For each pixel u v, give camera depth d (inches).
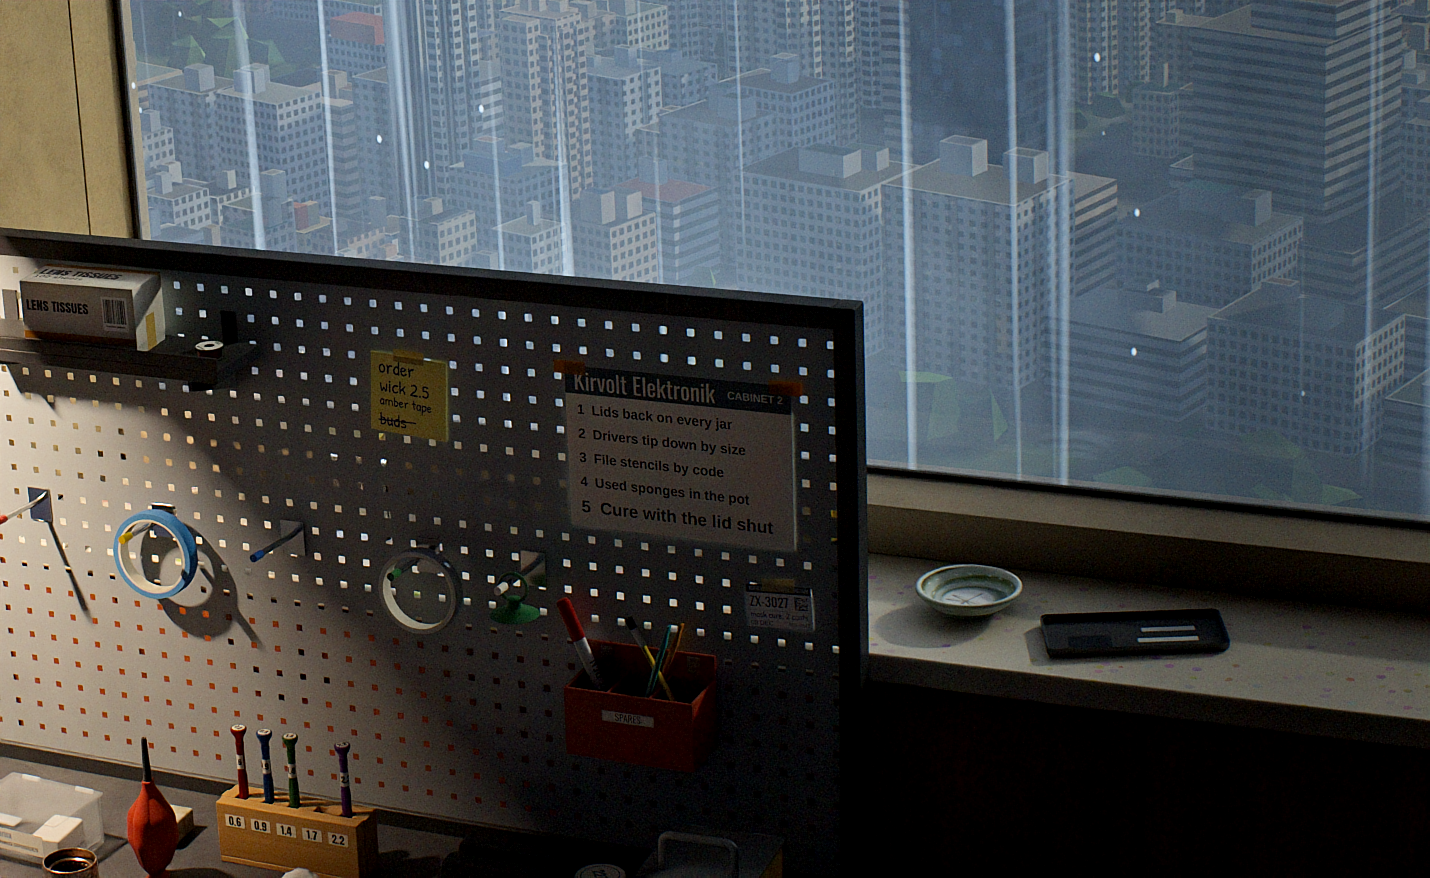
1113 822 109.31
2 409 124.88
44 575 126.22
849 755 110.92
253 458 119.82
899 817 113.38
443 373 114.74
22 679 128.30
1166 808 108.14
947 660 110.01
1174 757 107.48
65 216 130.94
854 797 111.29
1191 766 107.26
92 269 119.89
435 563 115.99
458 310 113.79
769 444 109.25
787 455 109.03
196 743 124.97
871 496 119.79
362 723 120.87
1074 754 109.34
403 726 120.00
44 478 124.84
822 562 109.62
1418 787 103.37
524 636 116.30
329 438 117.94
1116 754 108.55
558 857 114.04
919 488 120.12
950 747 111.62
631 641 114.19
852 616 109.36
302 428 118.39
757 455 109.59
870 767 113.39
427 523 116.94
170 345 118.88
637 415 111.41
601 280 111.30
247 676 122.84
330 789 122.48
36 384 123.73
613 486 112.66
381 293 115.12
